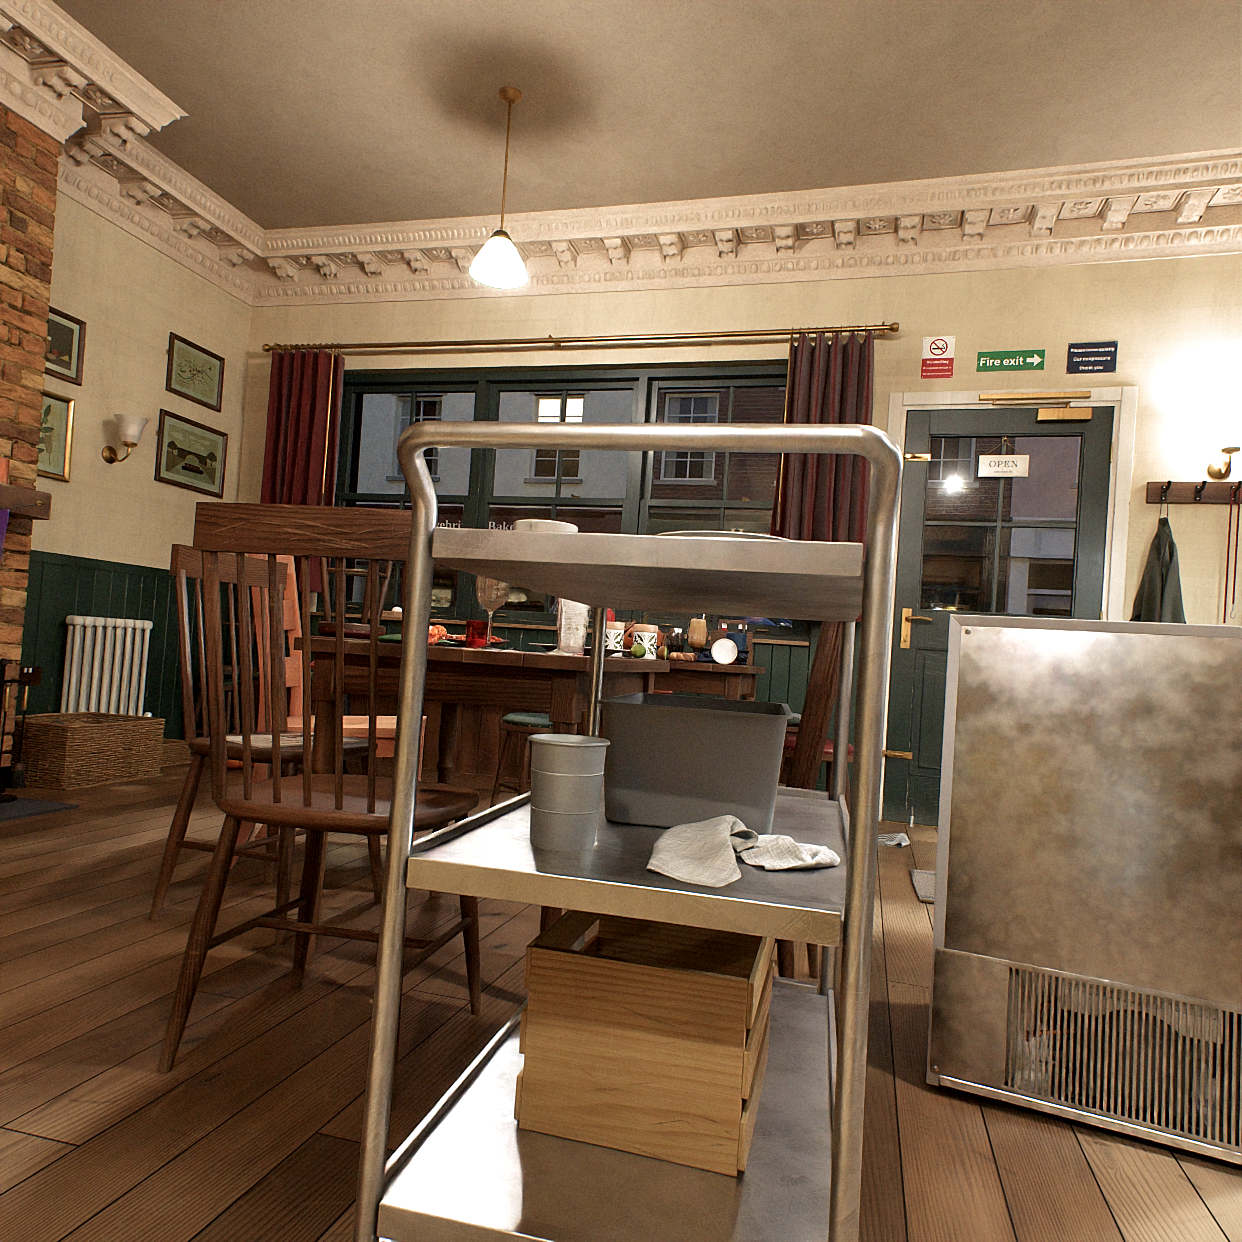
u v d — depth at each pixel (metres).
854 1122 0.742
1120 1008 1.467
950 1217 1.226
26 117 3.659
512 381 5.129
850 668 1.470
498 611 5.074
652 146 3.992
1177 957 1.442
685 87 3.578
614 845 1.003
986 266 4.329
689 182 4.265
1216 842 1.429
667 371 4.845
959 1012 1.560
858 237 4.465
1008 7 3.076
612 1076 0.969
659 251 4.748
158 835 3.080
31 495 3.546
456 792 1.698
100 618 4.443
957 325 4.364
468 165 4.257
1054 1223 1.235
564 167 4.211
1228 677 1.434
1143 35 3.179
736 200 4.378
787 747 3.451
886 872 3.256
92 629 4.453
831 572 0.765
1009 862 1.542
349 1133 1.321
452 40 3.409
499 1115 1.017
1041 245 4.229
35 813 3.281
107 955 1.961
